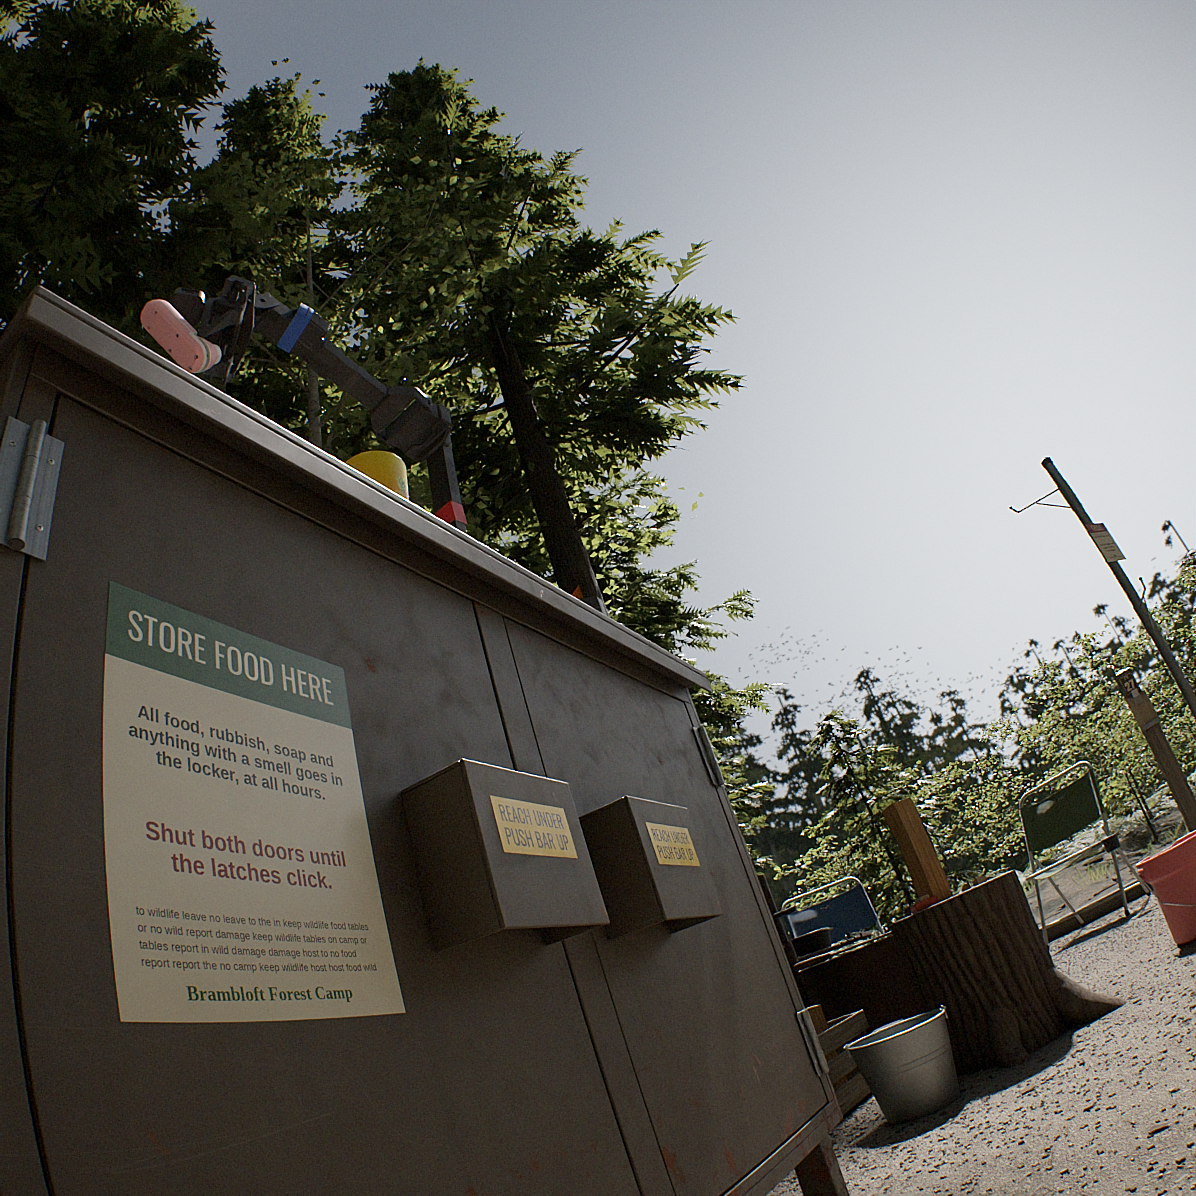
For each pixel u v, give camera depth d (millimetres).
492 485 11223
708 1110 720
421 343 11005
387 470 864
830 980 2489
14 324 444
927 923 1903
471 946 577
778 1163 772
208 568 535
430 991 514
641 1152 596
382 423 1234
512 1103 514
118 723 408
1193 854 1888
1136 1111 876
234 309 936
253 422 603
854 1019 2143
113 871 359
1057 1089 1212
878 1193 1075
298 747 531
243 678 517
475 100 15803
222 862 426
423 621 754
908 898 6842
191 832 417
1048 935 4067
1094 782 3863
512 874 558
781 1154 787
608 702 1034
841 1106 1815
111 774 388
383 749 611
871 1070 1582
